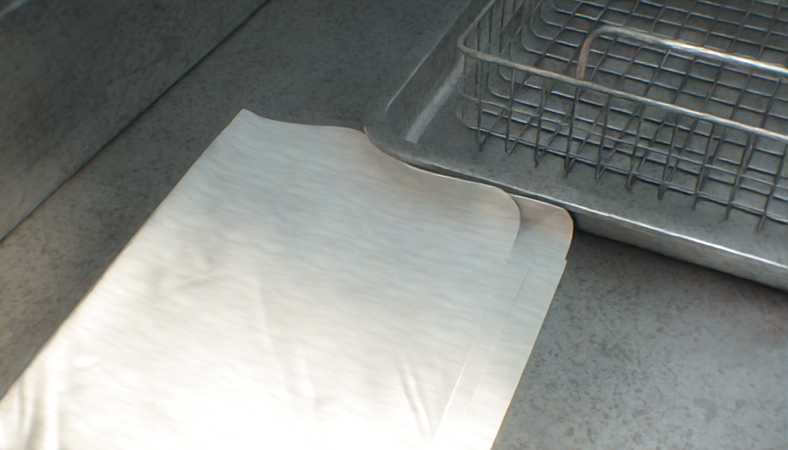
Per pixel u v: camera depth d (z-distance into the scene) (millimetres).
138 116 521
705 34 564
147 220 451
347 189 471
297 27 583
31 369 391
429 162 444
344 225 451
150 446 365
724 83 526
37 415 376
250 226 452
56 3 437
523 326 408
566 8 587
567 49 555
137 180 483
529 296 421
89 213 466
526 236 449
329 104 527
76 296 427
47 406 379
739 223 449
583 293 425
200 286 425
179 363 394
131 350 399
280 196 466
